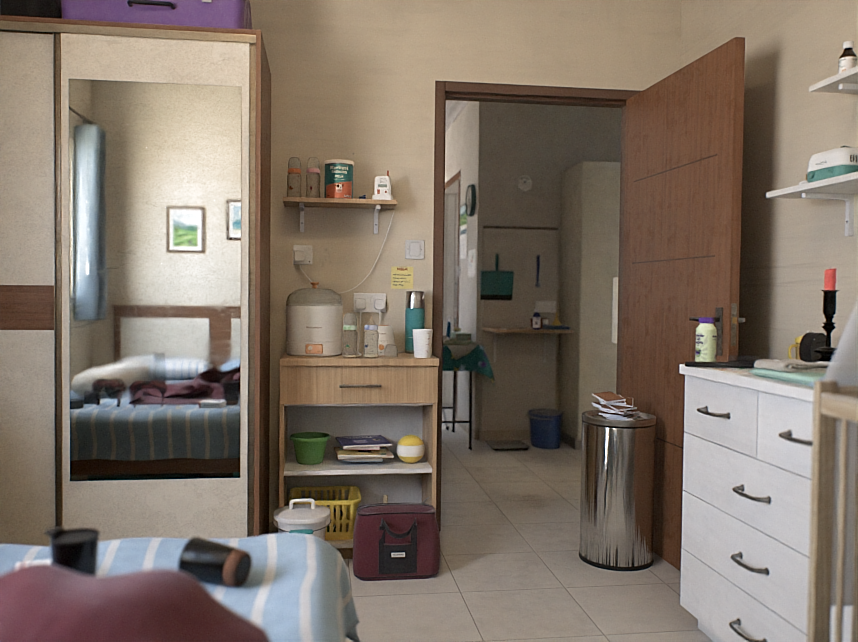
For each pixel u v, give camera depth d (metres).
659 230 3.202
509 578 2.945
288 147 3.339
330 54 3.350
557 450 5.406
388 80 3.388
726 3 3.162
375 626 2.506
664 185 3.161
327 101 3.355
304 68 3.337
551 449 5.438
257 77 2.746
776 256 2.803
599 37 3.512
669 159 3.121
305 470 3.071
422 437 3.433
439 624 2.527
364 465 3.173
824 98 2.542
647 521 3.064
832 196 2.386
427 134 3.419
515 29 3.458
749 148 2.984
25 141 2.680
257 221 2.763
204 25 2.807
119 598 1.046
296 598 1.429
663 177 3.170
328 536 3.132
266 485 3.186
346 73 3.362
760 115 2.911
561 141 5.779
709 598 2.324
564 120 5.777
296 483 3.367
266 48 3.312
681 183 3.023
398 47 3.389
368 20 3.368
